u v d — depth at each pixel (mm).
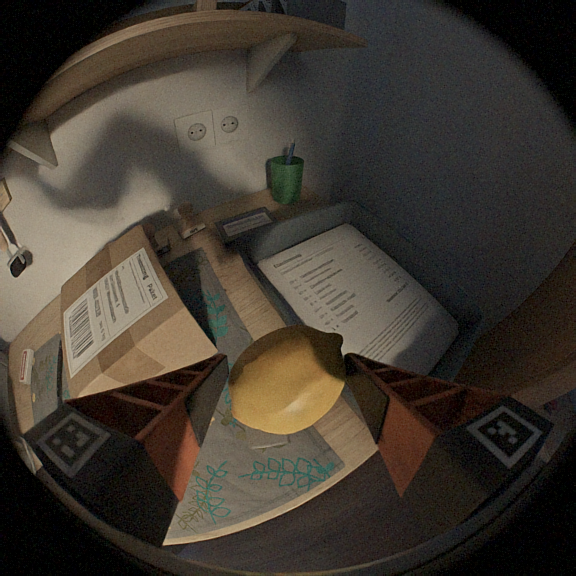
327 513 588
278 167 392
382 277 335
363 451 187
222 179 434
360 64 323
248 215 406
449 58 183
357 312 293
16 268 125
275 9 95
